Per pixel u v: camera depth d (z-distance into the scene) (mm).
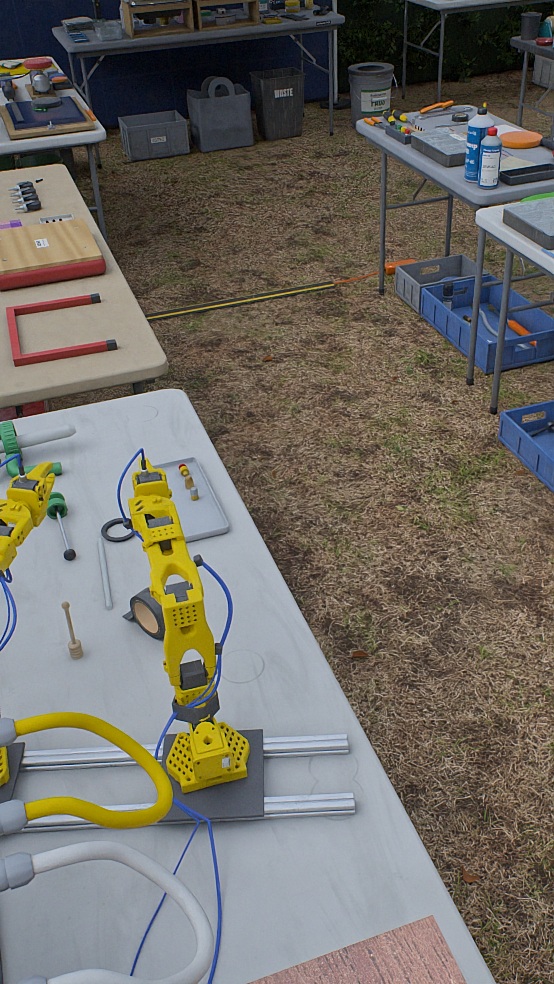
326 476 3103
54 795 1231
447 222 4174
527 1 6468
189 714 1199
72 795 1229
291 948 1050
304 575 2696
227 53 6668
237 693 1360
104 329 2385
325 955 1041
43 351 2253
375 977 1020
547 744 2172
